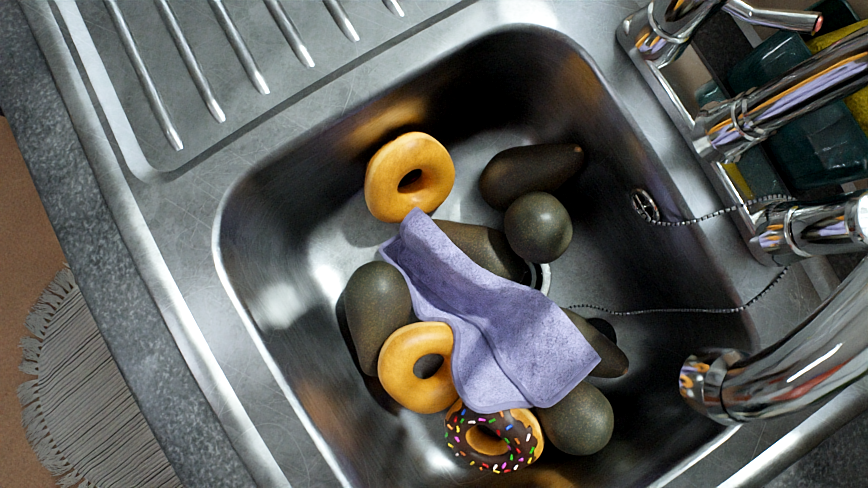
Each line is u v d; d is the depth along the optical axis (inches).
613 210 17.91
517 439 16.54
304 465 13.19
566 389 16.56
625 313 19.72
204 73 14.64
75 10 14.89
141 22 14.89
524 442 16.58
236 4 14.91
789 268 13.66
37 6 14.45
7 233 50.06
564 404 16.47
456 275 17.92
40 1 14.52
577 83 15.48
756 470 12.96
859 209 9.66
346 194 19.93
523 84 17.81
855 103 10.65
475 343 18.31
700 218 13.61
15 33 14.59
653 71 13.52
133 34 14.85
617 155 15.67
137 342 13.60
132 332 13.63
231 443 13.15
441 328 17.97
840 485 13.08
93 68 14.49
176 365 13.54
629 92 14.18
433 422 19.86
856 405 13.07
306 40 14.76
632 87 14.20
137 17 14.91
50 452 47.50
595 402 16.26
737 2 10.54
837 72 8.39
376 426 17.99
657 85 13.65
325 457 13.22
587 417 15.91
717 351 6.09
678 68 13.45
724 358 5.82
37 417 47.74
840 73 8.35
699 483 13.06
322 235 20.43
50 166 14.13
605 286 20.20
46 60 14.28
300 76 14.65
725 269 13.67
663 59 13.25
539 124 19.54
